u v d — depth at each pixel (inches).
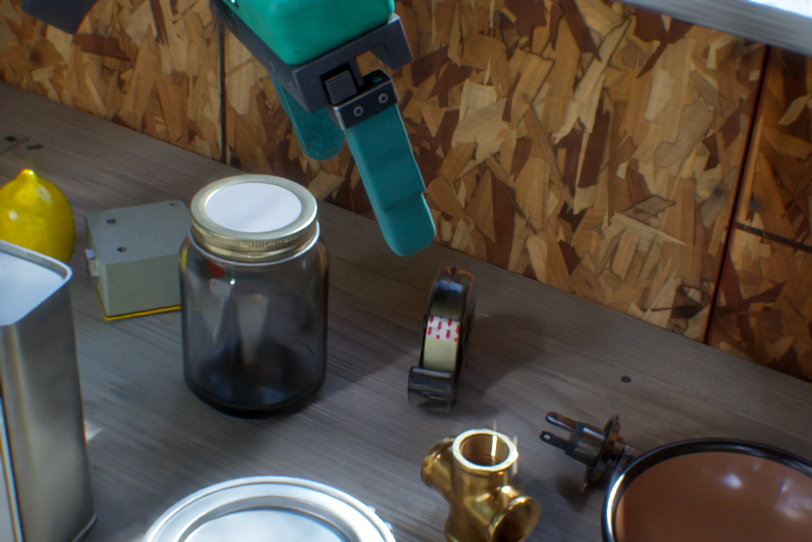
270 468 31.49
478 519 28.66
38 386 26.09
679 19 32.40
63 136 43.73
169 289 35.79
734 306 35.84
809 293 34.49
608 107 35.05
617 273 37.29
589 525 30.57
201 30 41.10
